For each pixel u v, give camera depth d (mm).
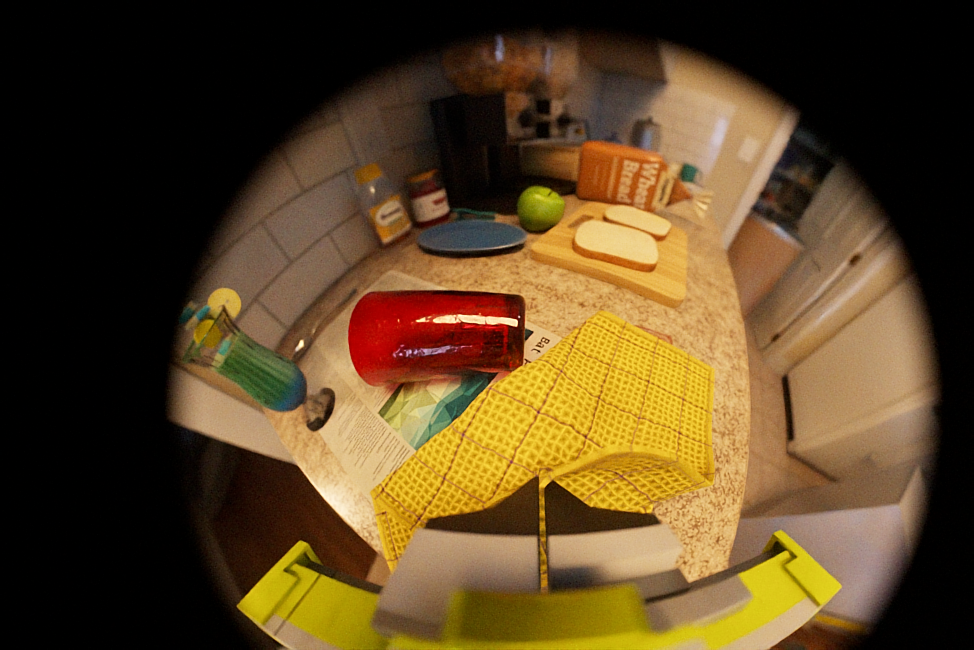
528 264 252
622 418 170
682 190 297
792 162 831
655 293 225
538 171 450
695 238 342
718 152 527
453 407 173
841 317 741
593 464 85
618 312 223
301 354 183
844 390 721
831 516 385
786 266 854
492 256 259
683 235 305
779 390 1326
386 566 803
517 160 377
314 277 212
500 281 236
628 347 198
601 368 186
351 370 183
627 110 518
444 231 286
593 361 187
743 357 214
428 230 277
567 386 161
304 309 220
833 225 577
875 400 505
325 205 163
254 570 582
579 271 244
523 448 141
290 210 123
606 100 500
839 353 782
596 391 175
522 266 250
